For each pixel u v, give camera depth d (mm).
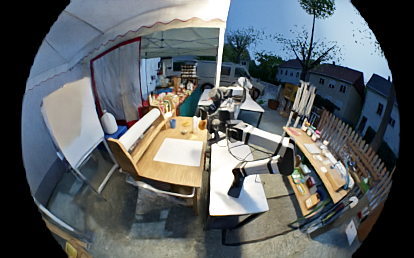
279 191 1250
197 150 804
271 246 595
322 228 407
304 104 1676
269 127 2991
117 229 572
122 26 521
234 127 442
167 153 745
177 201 870
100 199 782
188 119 1232
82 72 972
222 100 655
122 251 363
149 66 4021
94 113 754
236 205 470
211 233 813
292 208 970
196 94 3095
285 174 323
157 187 957
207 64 5046
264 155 1943
